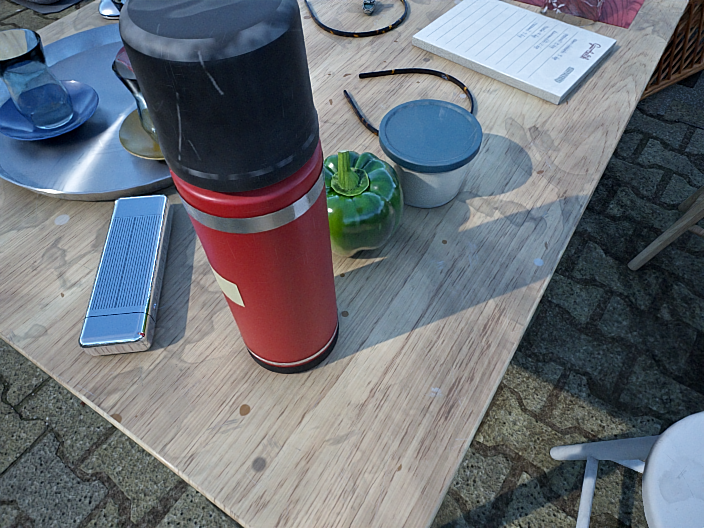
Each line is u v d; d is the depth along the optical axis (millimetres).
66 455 1098
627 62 613
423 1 717
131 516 1022
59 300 421
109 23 696
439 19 662
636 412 1129
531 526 995
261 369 380
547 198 480
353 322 402
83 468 1080
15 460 1097
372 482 330
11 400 1177
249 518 318
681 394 1151
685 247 1406
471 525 999
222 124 189
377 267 435
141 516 1022
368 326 400
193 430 353
